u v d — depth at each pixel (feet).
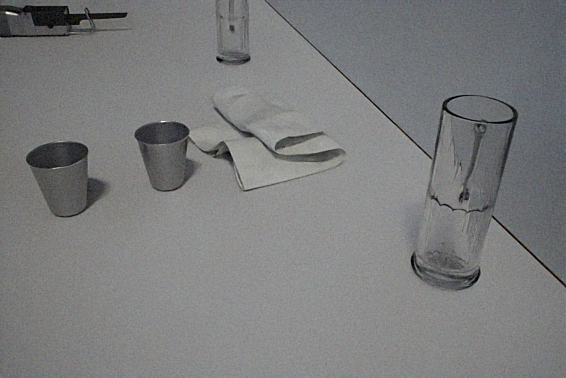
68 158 1.448
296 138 1.704
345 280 1.239
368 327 1.118
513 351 1.073
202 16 3.140
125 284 1.211
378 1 1.968
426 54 1.696
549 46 1.199
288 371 1.020
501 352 1.071
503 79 1.361
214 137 1.797
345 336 1.096
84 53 2.539
